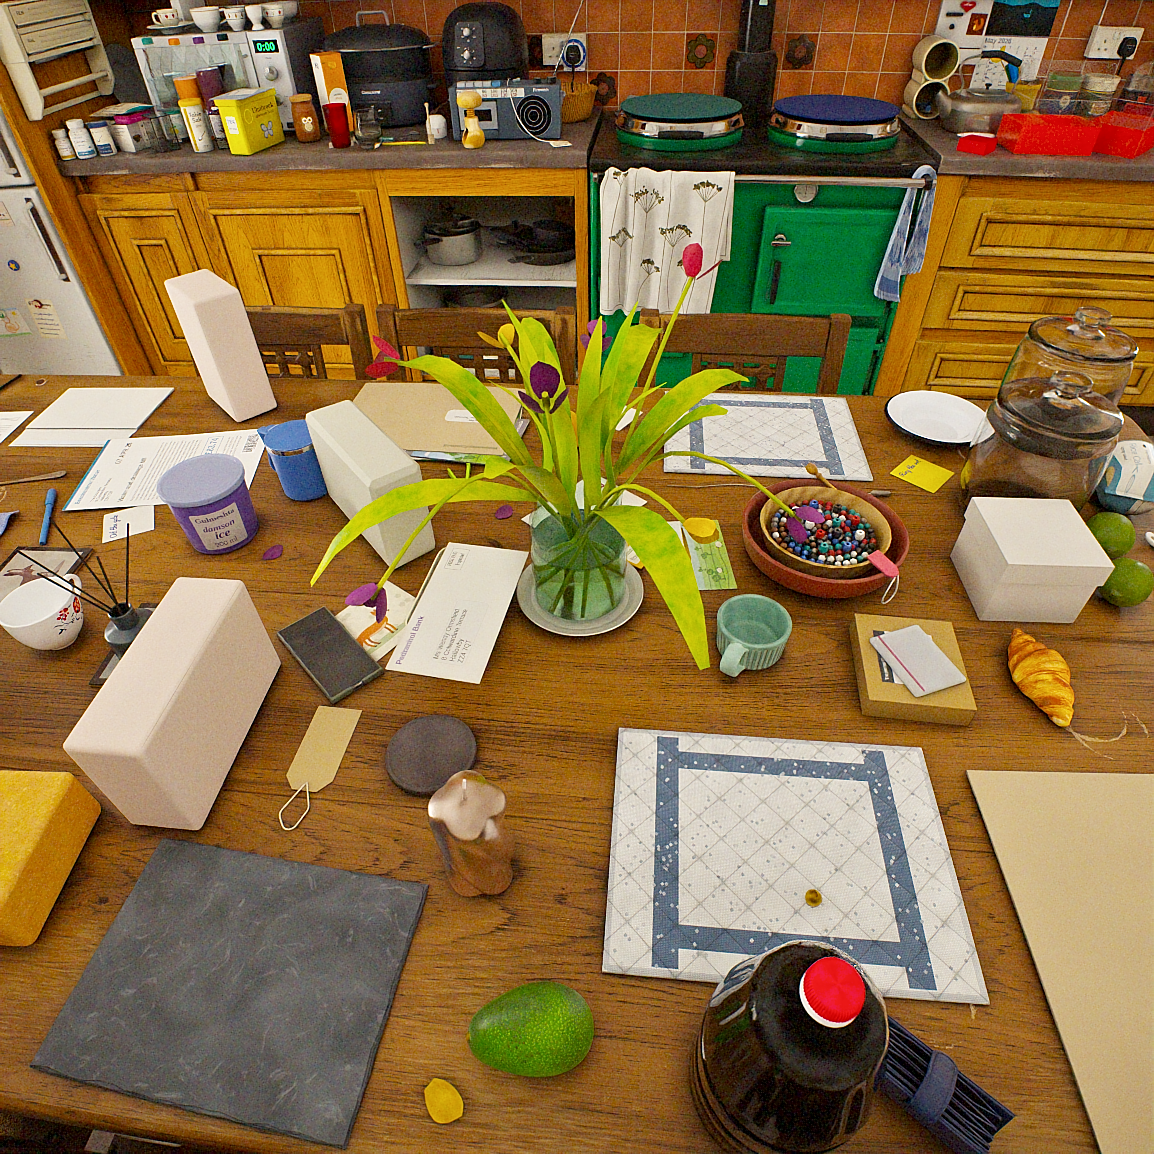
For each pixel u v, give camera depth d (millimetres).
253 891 687
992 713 823
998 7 2213
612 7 2329
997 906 665
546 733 819
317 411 1049
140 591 1003
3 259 2341
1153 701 827
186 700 701
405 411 1318
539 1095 567
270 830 739
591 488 805
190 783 713
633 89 2487
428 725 818
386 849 722
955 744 795
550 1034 541
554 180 2147
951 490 1130
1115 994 600
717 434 1250
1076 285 2190
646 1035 597
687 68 2427
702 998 617
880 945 639
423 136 2251
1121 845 696
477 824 600
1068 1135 535
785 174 2038
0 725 841
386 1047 594
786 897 674
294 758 800
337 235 2324
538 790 767
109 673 888
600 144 2176
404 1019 610
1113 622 920
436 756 788
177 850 718
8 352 2592
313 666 884
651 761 784
